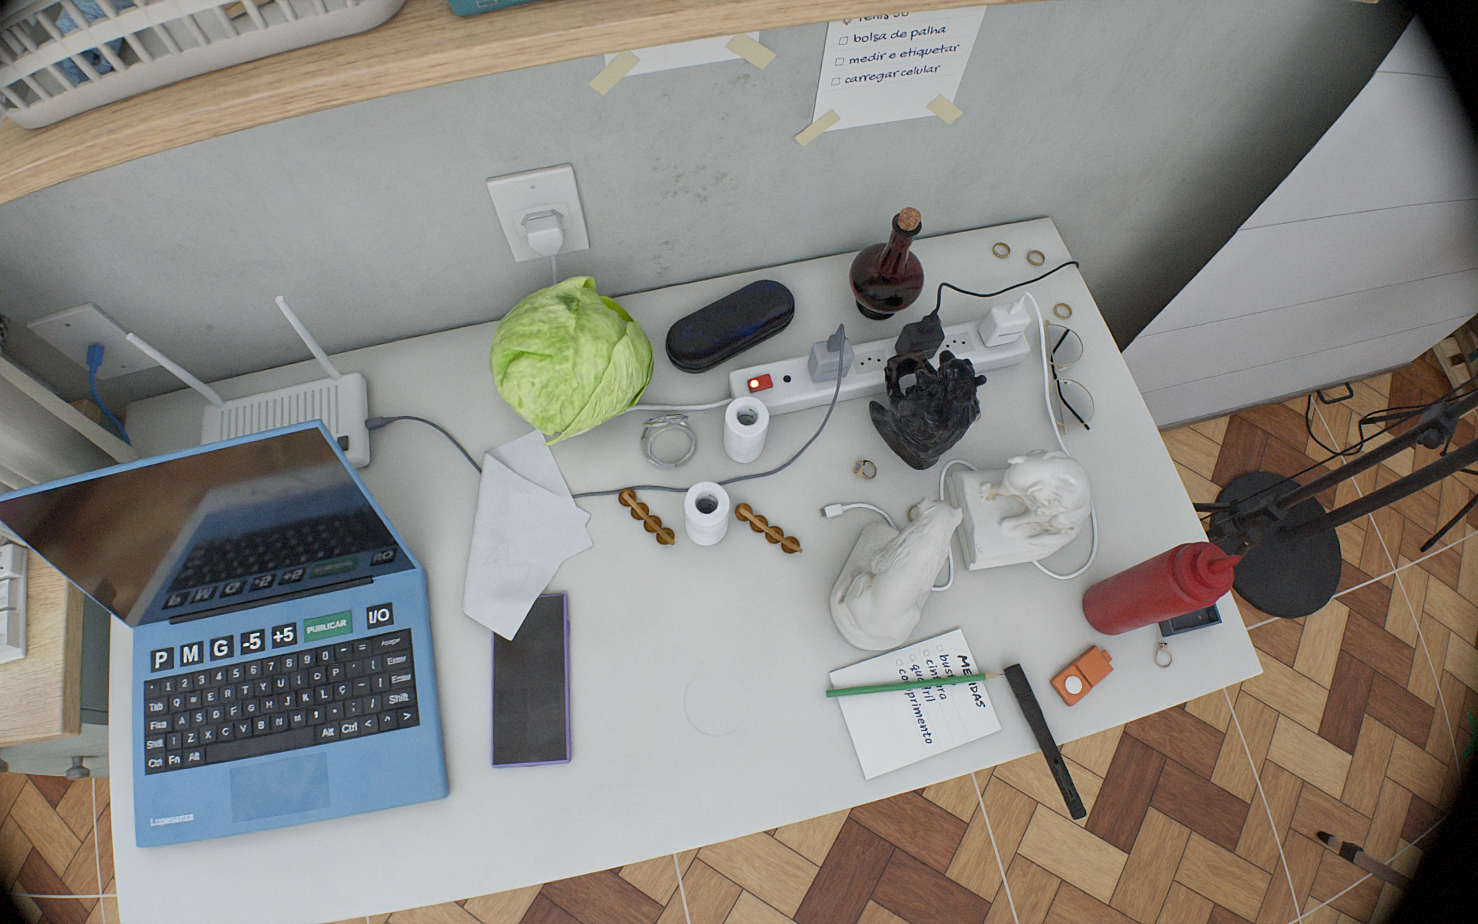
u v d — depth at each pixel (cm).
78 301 64.6
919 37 61.5
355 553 66.7
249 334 76.7
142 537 58.7
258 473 56.5
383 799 62.6
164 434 78.1
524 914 123.6
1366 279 103.0
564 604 70.4
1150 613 61.0
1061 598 71.5
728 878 126.4
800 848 128.4
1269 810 129.0
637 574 72.4
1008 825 129.5
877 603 61.9
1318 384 154.6
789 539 73.5
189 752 63.5
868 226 85.9
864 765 65.2
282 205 62.0
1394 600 145.0
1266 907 121.7
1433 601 144.6
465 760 65.5
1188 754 133.8
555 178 66.5
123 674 67.7
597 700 67.7
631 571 72.5
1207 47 68.8
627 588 71.8
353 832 62.7
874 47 61.5
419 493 75.6
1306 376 145.5
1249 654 69.1
